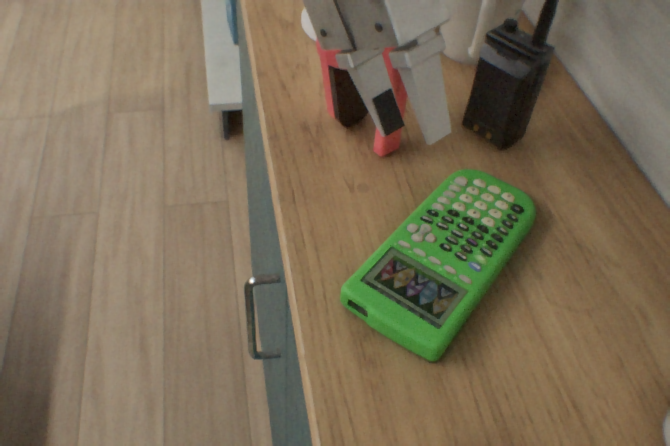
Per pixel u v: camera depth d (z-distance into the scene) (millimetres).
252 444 1350
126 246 1703
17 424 1358
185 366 1468
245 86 993
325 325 483
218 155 1964
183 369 1463
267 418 1391
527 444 426
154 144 1987
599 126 663
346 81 597
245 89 1002
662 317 501
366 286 483
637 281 524
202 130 2042
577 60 715
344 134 637
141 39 2385
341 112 621
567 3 724
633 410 446
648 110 605
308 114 656
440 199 548
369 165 607
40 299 1577
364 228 552
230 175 1906
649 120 605
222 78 1998
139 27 2441
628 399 451
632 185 604
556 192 593
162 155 1954
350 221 557
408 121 655
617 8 636
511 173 608
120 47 2344
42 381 1428
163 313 1564
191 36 2414
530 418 438
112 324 1536
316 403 439
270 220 702
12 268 1638
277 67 711
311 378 452
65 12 2493
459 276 492
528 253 540
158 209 1800
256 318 1565
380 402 442
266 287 925
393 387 450
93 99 2127
